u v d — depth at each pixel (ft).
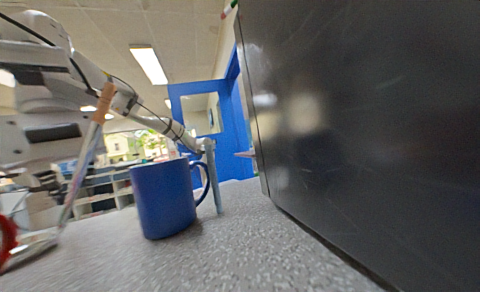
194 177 7.575
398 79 0.200
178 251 0.517
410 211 0.212
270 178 0.640
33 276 0.525
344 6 0.248
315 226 0.413
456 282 0.182
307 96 0.360
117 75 9.524
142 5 5.532
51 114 0.819
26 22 0.863
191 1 5.713
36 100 0.771
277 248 0.448
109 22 5.954
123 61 8.339
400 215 0.224
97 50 7.239
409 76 0.190
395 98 0.207
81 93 0.859
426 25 0.170
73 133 0.816
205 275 0.398
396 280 0.244
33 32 0.629
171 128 2.280
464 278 0.175
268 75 0.513
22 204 5.650
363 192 0.271
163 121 2.172
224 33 6.757
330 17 0.274
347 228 0.316
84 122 0.884
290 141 0.457
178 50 8.255
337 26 0.265
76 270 0.515
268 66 0.503
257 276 0.367
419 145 0.192
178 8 5.893
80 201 9.630
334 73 0.285
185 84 7.580
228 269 0.404
